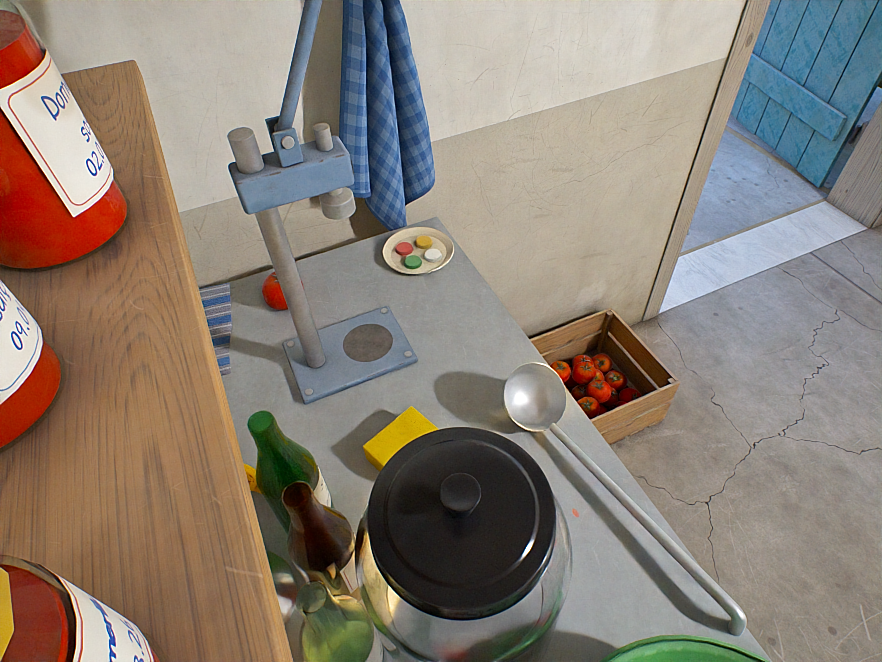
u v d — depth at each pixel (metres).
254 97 0.944
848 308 2.011
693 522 1.535
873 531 1.505
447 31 1.008
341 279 1.037
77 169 0.388
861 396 1.774
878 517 1.528
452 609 0.424
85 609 0.191
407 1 0.945
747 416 1.742
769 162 2.599
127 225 0.446
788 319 1.989
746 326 1.975
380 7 0.847
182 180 0.986
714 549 1.487
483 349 0.917
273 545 0.722
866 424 1.710
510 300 1.610
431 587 0.433
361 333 0.933
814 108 2.339
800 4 2.324
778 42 2.465
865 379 1.815
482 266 1.463
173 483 0.300
